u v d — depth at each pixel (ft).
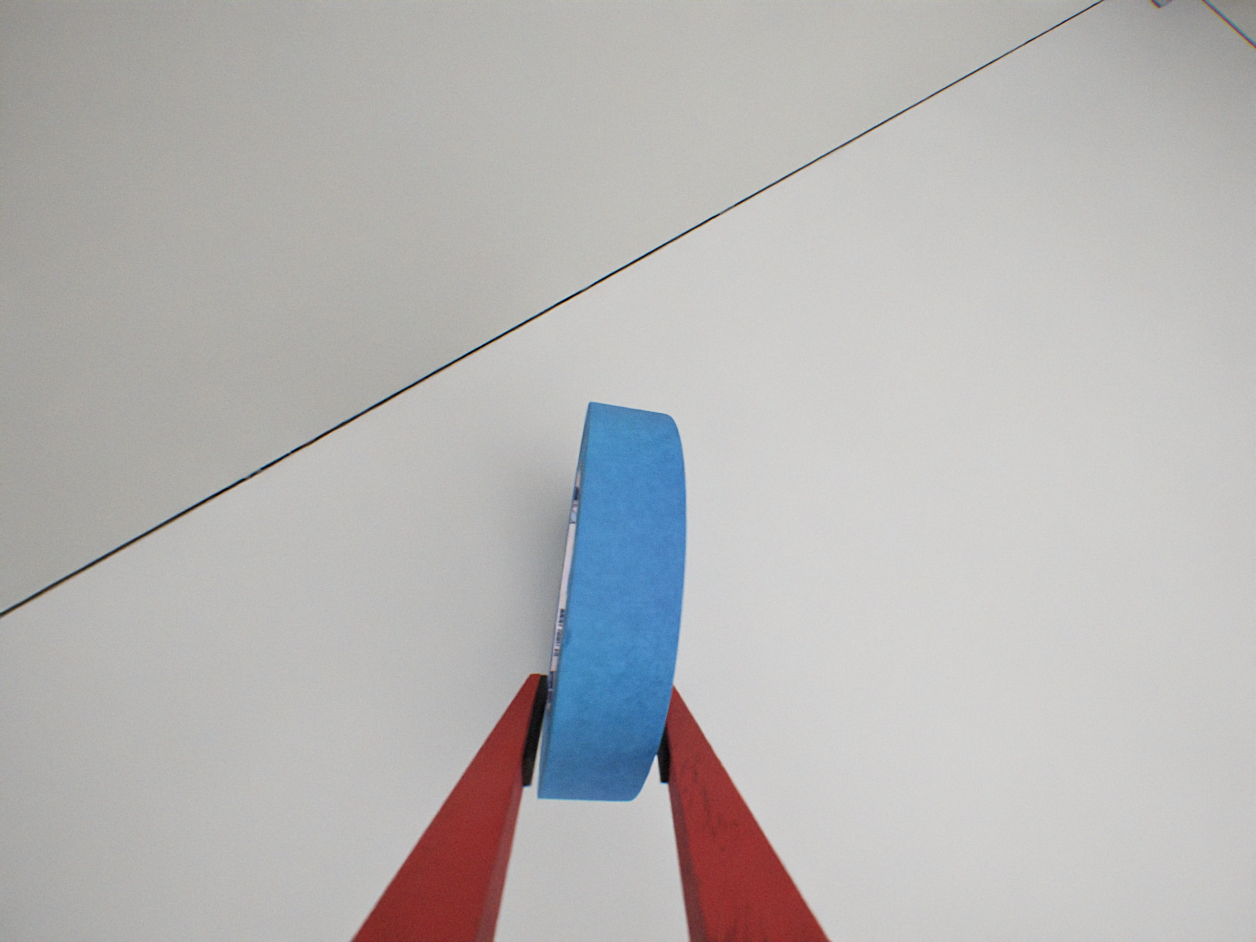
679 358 0.869
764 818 0.685
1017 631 0.846
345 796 0.601
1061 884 0.738
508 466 0.755
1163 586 0.934
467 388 0.777
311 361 0.587
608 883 0.628
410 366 0.721
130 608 0.612
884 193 1.092
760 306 0.936
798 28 0.682
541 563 0.724
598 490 0.369
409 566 0.688
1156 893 0.763
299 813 0.588
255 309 0.484
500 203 0.582
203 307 0.448
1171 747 0.840
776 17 0.635
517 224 0.629
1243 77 1.570
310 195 0.430
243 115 0.354
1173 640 0.903
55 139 0.303
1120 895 0.751
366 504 0.700
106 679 0.588
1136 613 0.904
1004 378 1.005
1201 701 0.878
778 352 0.914
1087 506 0.953
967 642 0.821
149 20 0.289
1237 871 0.799
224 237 0.412
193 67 0.317
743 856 0.277
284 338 0.534
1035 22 1.295
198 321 0.456
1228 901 0.782
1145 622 0.902
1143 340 1.121
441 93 0.434
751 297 0.938
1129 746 0.825
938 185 1.135
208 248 0.411
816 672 0.757
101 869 0.541
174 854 0.556
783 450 0.857
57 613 0.597
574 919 0.610
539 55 0.465
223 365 0.511
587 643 0.337
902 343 0.979
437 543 0.704
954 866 0.716
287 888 0.566
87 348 0.411
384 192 0.474
